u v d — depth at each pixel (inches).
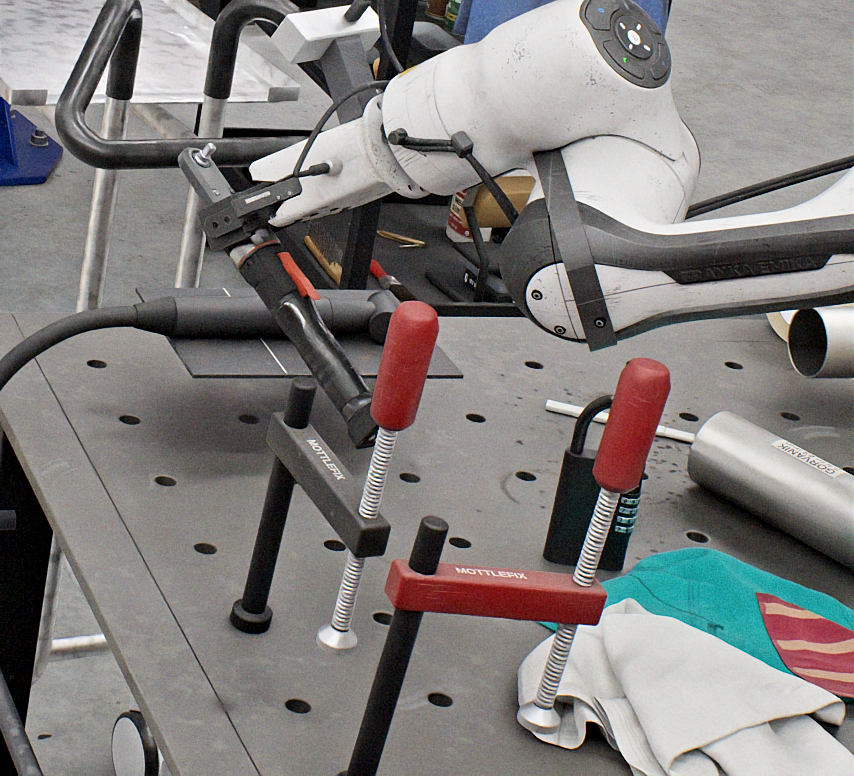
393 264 166.13
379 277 162.38
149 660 63.45
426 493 74.65
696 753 62.13
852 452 81.90
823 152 229.02
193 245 103.90
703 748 61.90
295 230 169.53
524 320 88.74
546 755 61.88
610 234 59.03
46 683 125.22
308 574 68.89
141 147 93.15
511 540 72.55
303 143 65.36
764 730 62.61
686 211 62.48
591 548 57.84
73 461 73.33
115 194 101.47
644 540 73.76
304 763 60.01
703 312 59.21
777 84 248.43
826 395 86.18
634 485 57.15
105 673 126.89
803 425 83.45
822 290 58.16
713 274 58.46
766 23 270.73
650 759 62.00
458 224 171.09
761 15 273.73
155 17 114.20
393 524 72.44
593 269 59.00
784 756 62.23
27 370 78.84
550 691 58.96
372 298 78.22
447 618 67.67
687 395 84.45
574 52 59.94
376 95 66.38
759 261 57.98
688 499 76.82
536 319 60.60
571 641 58.62
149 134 206.91
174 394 78.71
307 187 65.28
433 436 78.50
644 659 64.21
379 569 69.75
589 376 84.80
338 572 69.24
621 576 71.41
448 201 178.41
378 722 57.93
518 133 61.53
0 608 82.76
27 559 82.41
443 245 170.86
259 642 65.06
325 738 61.18
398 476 75.46
